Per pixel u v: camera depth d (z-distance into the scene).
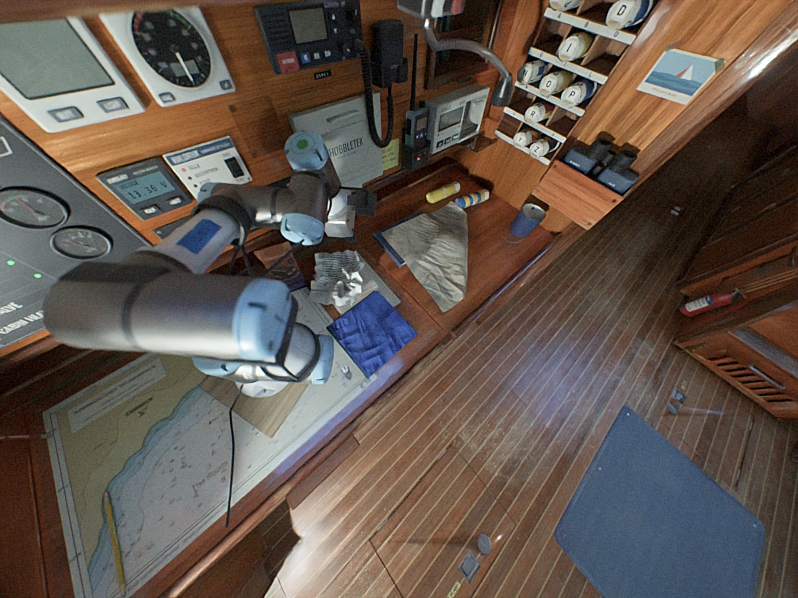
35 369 0.549
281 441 0.514
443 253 0.791
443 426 1.282
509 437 1.278
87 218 0.360
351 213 0.533
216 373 0.376
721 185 2.657
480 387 1.396
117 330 0.185
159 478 0.470
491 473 1.193
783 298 1.240
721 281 1.637
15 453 0.473
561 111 0.642
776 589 1.056
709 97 0.489
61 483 0.456
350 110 0.491
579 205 0.699
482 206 0.942
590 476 1.213
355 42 0.431
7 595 0.386
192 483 0.470
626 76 0.562
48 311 0.182
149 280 0.197
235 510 0.455
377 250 0.795
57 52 0.261
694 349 1.543
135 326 0.185
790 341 1.316
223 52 0.348
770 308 1.251
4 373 0.541
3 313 0.365
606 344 1.590
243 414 0.518
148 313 0.184
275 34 0.361
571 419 1.344
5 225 0.315
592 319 1.679
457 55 0.721
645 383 1.477
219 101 0.377
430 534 1.066
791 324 1.296
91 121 0.304
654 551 1.087
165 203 0.405
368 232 0.832
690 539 1.117
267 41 0.360
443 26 0.615
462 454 1.225
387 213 0.885
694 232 2.225
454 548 1.049
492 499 1.143
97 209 0.361
